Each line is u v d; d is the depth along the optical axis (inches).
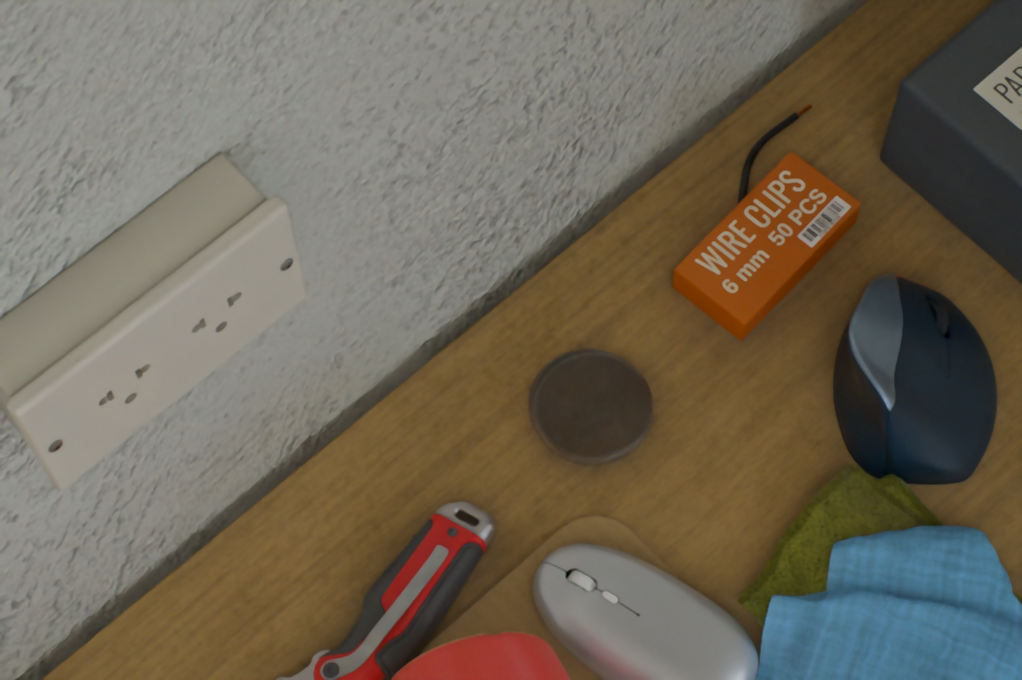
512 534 37.51
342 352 36.92
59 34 24.25
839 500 36.79
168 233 28.24
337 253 33.89
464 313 39.83
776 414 38.47
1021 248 38.61
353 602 36.99
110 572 36.41
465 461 38.14
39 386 27.14
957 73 38.20
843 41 42.04
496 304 40.71
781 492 37.80
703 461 38.08
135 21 25.17
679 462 38.08
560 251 41.18
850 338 35.92
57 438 28.21
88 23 24.51
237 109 28.38
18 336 27.59
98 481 33.48
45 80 24.69
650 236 40.14
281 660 36.54
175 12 25.65
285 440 37.90
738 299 38.64
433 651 33.42
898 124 39.21
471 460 38.15
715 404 38.58
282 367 35.52
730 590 37.00
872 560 35.87
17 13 23.40
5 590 33.85
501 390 38.76
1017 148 37.49
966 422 37.64
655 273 39.78
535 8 32.75
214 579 37.21
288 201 31.37
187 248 28.14
